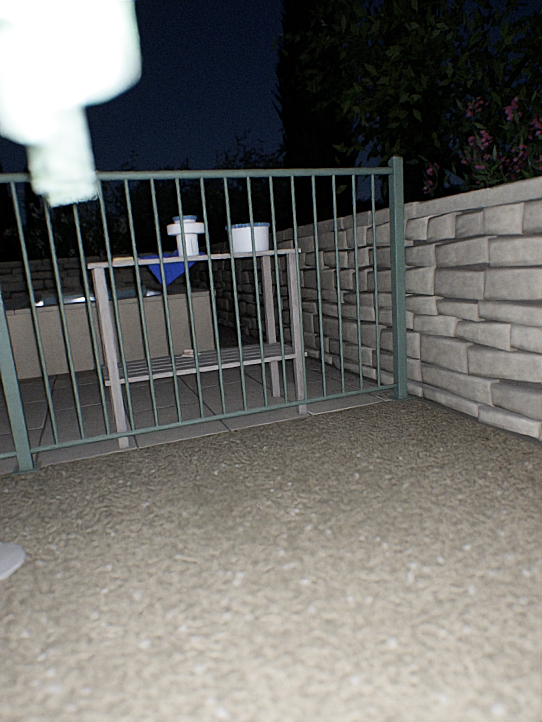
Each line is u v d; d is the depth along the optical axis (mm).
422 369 2486
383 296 2711
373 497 1579
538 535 1311
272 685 914
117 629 1086
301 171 2192
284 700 881
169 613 1118
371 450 1950
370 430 2167
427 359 2429
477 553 1255
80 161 536
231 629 1060
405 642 990
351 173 2278
